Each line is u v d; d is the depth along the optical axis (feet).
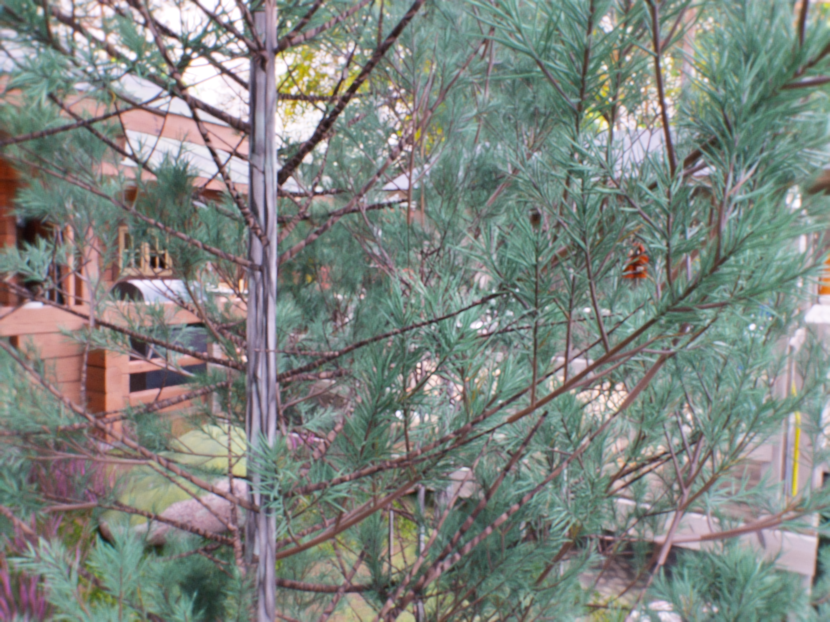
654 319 1.514
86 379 14.605
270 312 2.834
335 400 15.816
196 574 4.175
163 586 2.823
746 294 1.405
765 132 1.503
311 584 3.819
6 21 2.696
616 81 1.710
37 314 13.734
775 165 1.697
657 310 1.488
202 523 10.938
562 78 1.484
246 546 3.988
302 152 3.437
